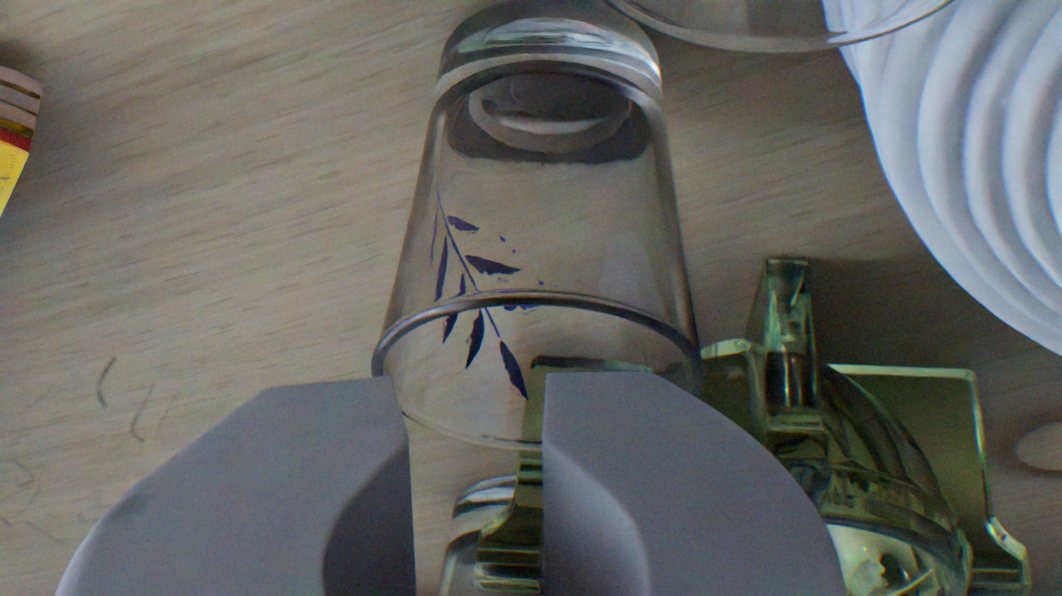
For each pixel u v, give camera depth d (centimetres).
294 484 19.3
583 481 18.9
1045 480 44.5
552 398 21.3
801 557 16.6
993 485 45.0
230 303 42.3
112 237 40.7
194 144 37.5
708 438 19.5
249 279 41.4
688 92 34.0
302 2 33.5
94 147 38.1
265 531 18.3
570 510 19.4
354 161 37.2
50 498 52.4
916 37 23.7
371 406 21.5
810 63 32.9
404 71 34.7
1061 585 49.5
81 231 40.7
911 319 39.2
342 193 38.2
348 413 21.4
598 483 18.6
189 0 33.9
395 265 40.1
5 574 57.7
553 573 20.2
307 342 43.3
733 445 19.2
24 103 35.2
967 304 38.5
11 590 58.8
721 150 35.3
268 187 38.4
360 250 39.8
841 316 39.5
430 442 46.6
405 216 38.6
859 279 38.2
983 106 24.0
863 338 40.1
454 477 48.0
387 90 35.2
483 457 46.9
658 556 17.0
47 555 56.0
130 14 34.5
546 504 20.1
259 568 17.6
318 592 17.1
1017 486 44.9
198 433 47.8
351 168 37.4
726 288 39.2
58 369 46.0
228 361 44.5
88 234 40.8
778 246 37.7
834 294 38.8
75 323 44.0
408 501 20.4
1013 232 26.1
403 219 38.6
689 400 20.8
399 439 20.3
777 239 37.5
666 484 18.4
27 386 47.0
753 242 37.7
